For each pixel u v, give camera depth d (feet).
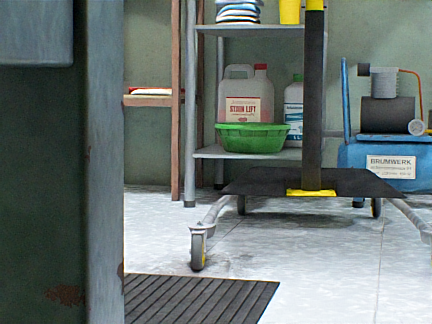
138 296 5.038
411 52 9.740
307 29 7.343
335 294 5.189
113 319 0.945
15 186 0.864
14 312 0.879
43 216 0.861
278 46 10.069
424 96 9.758
